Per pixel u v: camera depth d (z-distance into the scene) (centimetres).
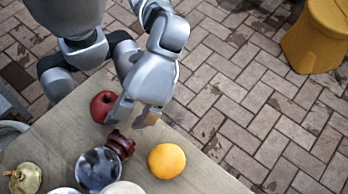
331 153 147.5
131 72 45.6
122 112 47.6
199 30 187.6
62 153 55.0
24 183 49.6
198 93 163.1
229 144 147.9
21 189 49.6
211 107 159.0
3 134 117.8
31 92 159.0
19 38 178.5
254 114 157.8
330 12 144.2
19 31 181.5
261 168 142.0
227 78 169.0
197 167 54.6
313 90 167.0
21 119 150.5
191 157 55.5
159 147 50.4
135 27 186.8
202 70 171.4
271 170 141.9
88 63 83.7
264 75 171.0
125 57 89.2
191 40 183.0
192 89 164.4
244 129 152.9
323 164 144.2
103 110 53.2
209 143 147.7
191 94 162.5
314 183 139.1
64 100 60.9
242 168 141.7
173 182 53.0
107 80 63.9
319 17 142.0
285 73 172.7
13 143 55.6
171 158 48.8
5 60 169.6
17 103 136.0
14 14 189.1
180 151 50.7
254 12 198.2
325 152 147.7
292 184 138.5
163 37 43.8
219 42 183.1
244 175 140.1
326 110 160.4
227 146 147.3
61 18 65.7
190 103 159.3
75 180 52.5
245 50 180.5
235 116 156.4
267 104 160.9
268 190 136.7
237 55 178.2
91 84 63.2
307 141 150.5
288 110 159.4
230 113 157.2
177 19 44.3
